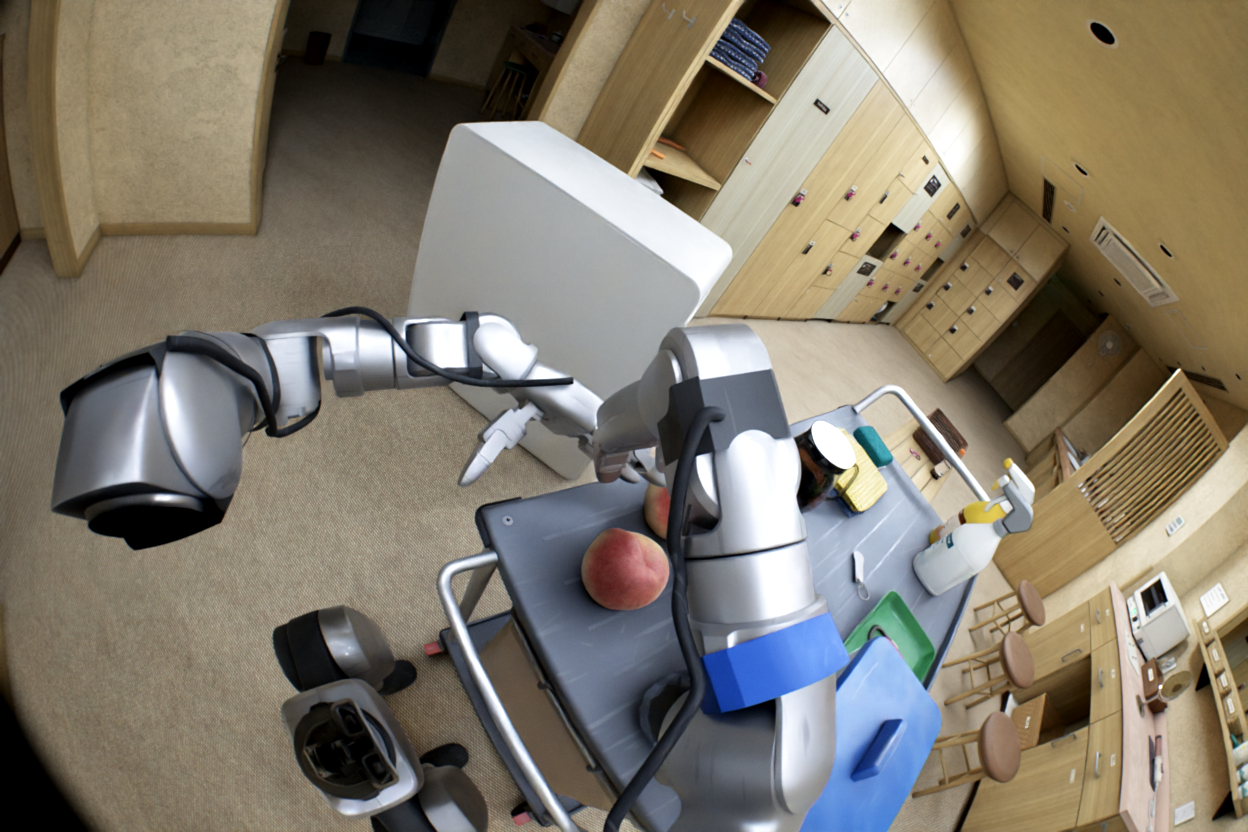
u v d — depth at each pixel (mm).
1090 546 2024
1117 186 1797
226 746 270
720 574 161
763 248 2521
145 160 646
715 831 99
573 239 1009
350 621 320
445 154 1001
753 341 206
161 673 255
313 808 308
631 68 1615
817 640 143
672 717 148
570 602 356
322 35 2435
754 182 2044
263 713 400
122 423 56
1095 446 4409
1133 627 1180
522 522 392
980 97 2496
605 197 1054
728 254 1253
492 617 808
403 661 714
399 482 1062
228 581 546
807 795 108
